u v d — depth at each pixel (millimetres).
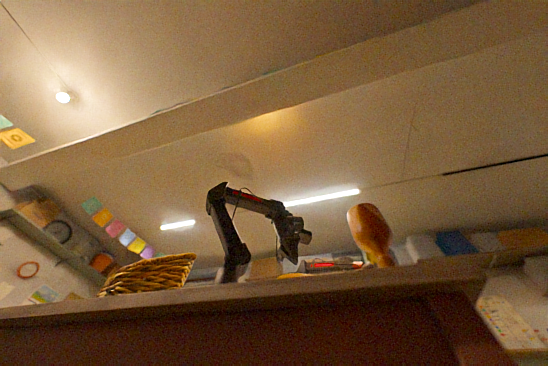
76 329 501
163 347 401
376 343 311
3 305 2336
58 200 2931
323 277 375
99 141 2085
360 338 321
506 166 2155
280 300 383
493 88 1761
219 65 1810
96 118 2177
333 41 1654
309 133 2104
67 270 2957
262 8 1569
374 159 2218
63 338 490
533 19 1336
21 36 1791
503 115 1877
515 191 2318
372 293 347
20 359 477
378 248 433
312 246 3106
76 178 2672
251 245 3196
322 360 313
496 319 1985
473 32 1395
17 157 2546
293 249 626
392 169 2271
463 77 1731
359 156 2210
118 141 2069
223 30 1664
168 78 1901
